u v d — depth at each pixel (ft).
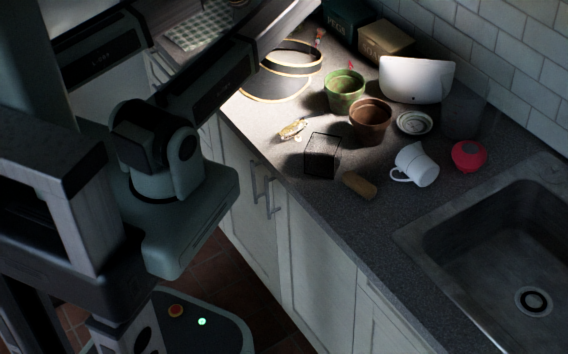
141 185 4.674
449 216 5.385
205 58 4.722
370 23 7.007
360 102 5.980
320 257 6.239
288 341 8.056
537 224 5.818
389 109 5.909
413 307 4.811
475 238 5.798
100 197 4.052
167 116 4.442
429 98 6.262
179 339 7.125
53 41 4.885
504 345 4.568
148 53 7.660
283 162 5.867
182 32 7.263
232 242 8.443
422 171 5.464
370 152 5.926
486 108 6.296
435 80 6.141
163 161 4.433
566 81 5.443
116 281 4.312
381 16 7.202
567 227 5.541
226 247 9.071
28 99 4.060
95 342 4.865
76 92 8.276
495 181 5.632
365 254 5.150
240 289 8.594
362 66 6.794
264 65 6.496
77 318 8.356
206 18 7.441
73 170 3.711
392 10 6.998
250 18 5.002
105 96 8.540
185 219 4.605
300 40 7.136
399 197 5.548
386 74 6.215
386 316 5.487
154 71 8.348
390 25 6.819
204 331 7.184
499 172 5.717
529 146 5.927
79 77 5.030
